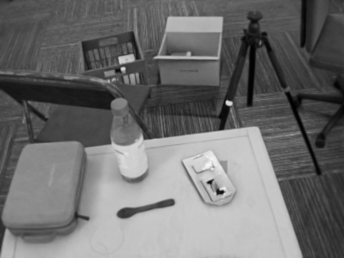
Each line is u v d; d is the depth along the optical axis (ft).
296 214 5.301
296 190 5.585
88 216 2.580
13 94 4.181
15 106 7.614
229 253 2.411
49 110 7.417
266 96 7.108
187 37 7.786
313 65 5.335
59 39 9.300
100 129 4.655
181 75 7.420
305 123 6.526
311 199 5.446
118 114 2.461
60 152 2.860
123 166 2.743
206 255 2.418
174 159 3.013
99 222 2.667
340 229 5.053
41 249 2.551
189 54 7.835
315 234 5.048
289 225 2.514
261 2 9.682
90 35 9.276
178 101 7.238
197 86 7.498
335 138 6.217
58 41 9.237
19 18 10.375
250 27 4.326
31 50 9.078
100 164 3.048
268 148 6.213
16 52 9.092
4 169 6.430
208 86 7.467
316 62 5.288
